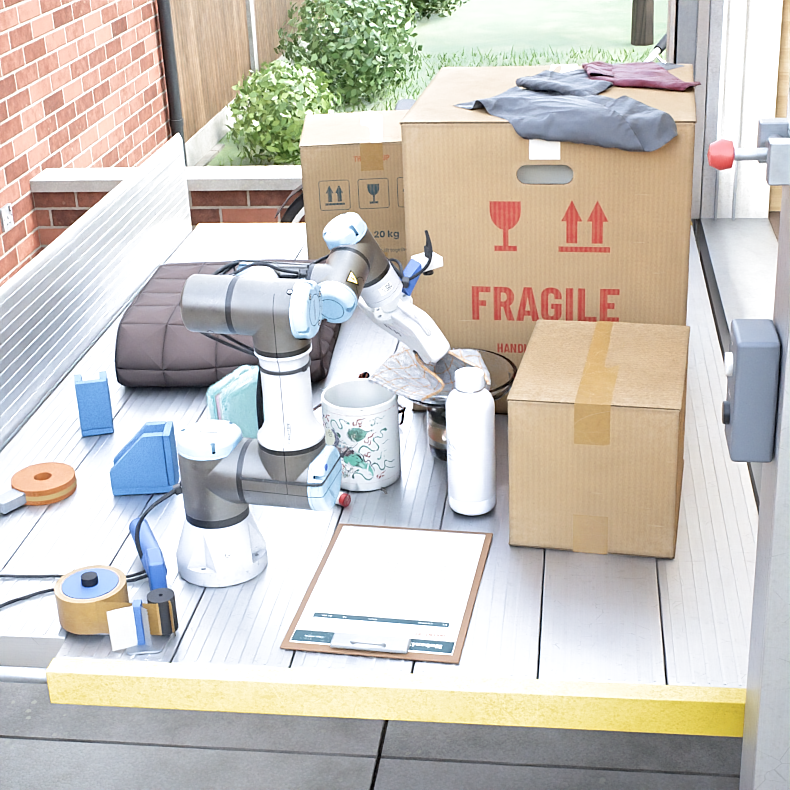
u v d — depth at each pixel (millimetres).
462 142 2161
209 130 7876
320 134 2992
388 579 1866
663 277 2186
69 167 5610
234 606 1833
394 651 1704
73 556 1975
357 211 2961
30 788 2846
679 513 2004
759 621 1457
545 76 2377
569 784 2777
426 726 2970
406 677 1666
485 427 1963
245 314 1713
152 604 1742
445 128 2158
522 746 2893
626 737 2903
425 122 2163
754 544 1914
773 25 3112
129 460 2113
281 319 1701
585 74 2431
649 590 1817
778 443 1333
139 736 2986
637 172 2127
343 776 2833
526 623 1762
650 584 1833
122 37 6233
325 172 2927
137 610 1733
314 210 2961
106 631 1769
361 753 2897
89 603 1752
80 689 1719
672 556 1884
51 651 1796
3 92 4964
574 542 1911
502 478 2131
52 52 5416
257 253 3233
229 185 5101
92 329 2751
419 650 1709
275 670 1693
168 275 2750
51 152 5419
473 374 1953
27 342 2432
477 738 2924
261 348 1732
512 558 1911
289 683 1670
